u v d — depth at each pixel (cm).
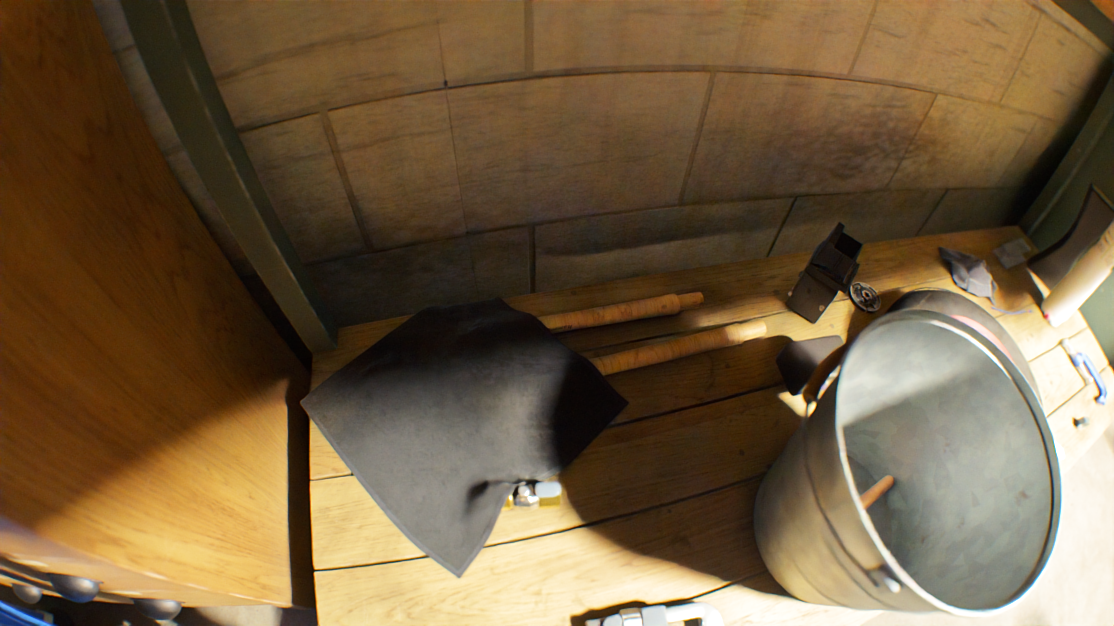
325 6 39.6
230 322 57.4
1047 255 78.7
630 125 61.5
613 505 57.1
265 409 63.8
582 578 52.0
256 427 59.7
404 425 62.3
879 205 87.7
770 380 67.4
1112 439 74.7
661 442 61.9
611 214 75.7
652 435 62.5
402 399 63.6
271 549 55.0
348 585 50.2
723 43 53.1
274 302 72.9
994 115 69.2
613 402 64.9
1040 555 26.5
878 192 84.1
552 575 52.2
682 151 67.1
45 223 24.2
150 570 30.6
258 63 42.1
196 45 31.6
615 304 71.7
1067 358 70.1
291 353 78.0
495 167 62.7
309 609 62.0
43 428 22.3
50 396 23.7
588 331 71.7
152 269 40.4
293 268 55.2
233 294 59.3
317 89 47.1
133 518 30.6
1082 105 67.3
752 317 74.2
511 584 51.5
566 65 52.5
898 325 41.7
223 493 47.3
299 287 56.7
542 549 53.9
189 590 39.3
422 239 70.3
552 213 72.2
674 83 57.0
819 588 41.2
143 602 43.9
